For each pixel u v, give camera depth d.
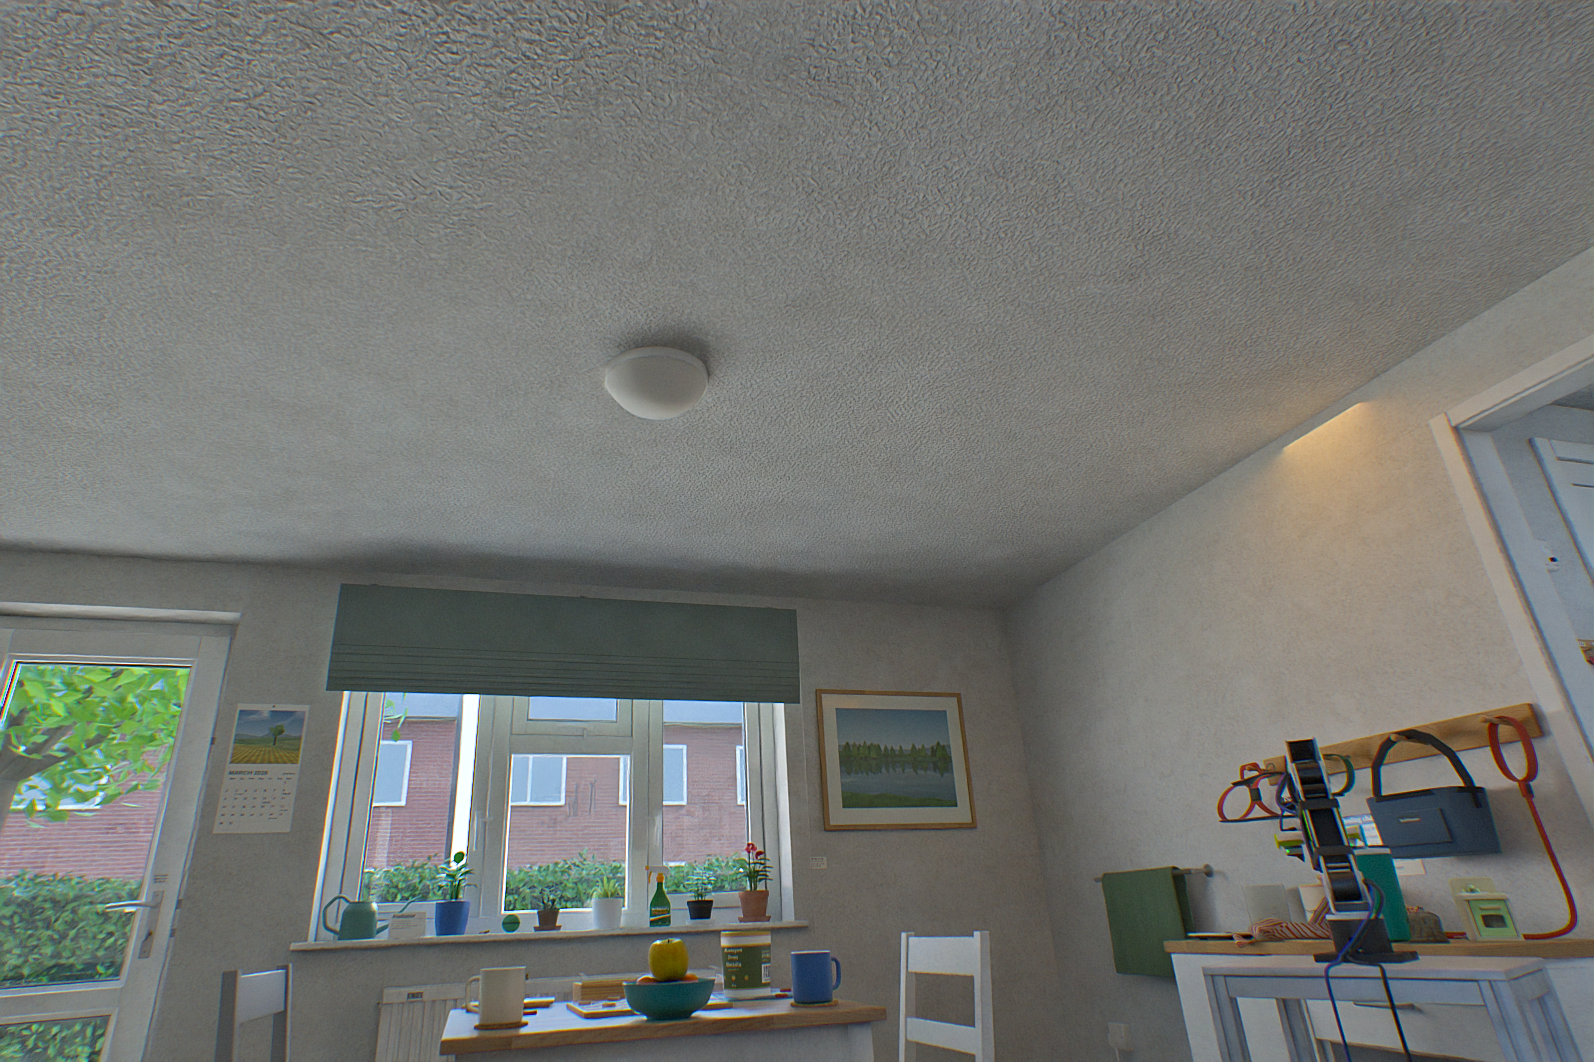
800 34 1.529
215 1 1.438
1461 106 1.740
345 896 3.218
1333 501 2.723
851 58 1.576
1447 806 2.194
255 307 2.119
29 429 2.570
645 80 1.599
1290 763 2.043
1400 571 2.505
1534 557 2.261
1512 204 1.993
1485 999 1.487
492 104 1.631
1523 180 1.929
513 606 3.687
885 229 1.971
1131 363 2.496
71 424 2.553
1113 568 3.679
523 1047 1.529
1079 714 3.816
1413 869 2.409
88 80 1.561
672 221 1.921
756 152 1.759
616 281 2.090
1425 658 2.421
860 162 1.793
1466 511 2.334
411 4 1.452
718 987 3.283
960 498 3.253
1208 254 2.092
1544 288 2.223
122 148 1.691
